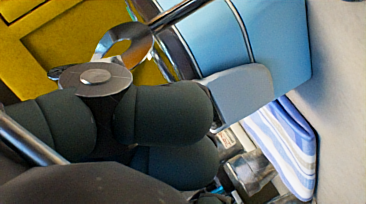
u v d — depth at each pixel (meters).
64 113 0.079
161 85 0.090
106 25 1.257
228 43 0.249
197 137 0.089
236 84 0.261
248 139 0.867
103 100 0.083
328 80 0.291
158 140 0.088
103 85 0.086
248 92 0.272
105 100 0.083
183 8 0.179
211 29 0.242
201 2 0.180
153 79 1.435
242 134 0.876
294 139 0.425
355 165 0.339
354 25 0.216
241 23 0.243
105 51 0.190
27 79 1.250
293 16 0.257
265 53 0.270
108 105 0.084
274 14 0.248
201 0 0.180
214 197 0.112
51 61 1.261
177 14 0.180
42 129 0.076
